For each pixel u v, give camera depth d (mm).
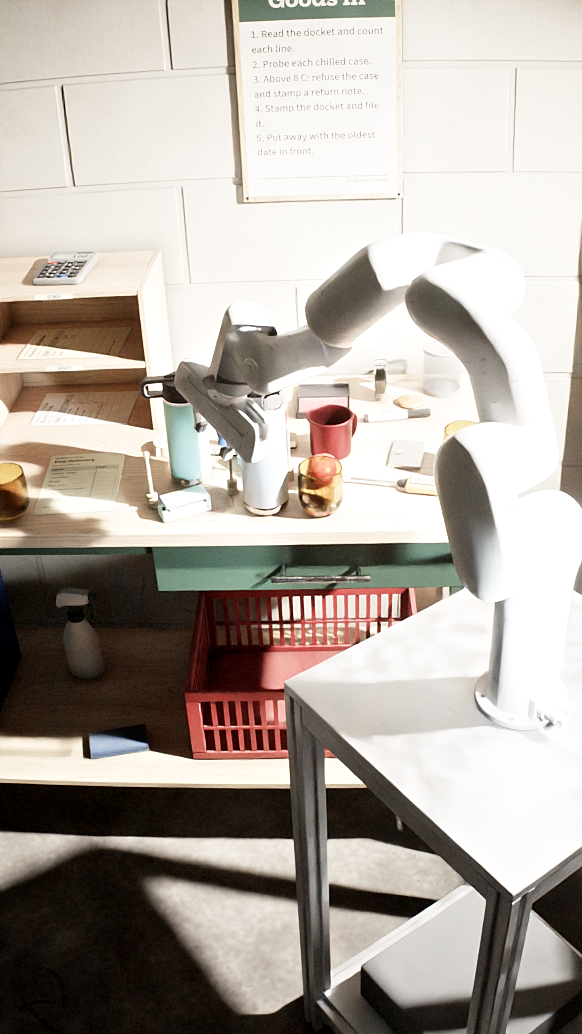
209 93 1958
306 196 2052
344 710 1369
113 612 2651
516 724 1315
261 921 2127
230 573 1820
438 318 1142
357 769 1325
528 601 1237
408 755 1293
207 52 1915
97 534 1766
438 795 1233
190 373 1605
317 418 1960
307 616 2631
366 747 1309
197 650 2251
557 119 1952
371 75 1916
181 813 2397
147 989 1990
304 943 1740
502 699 1326
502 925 1139
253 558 1801
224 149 2017
